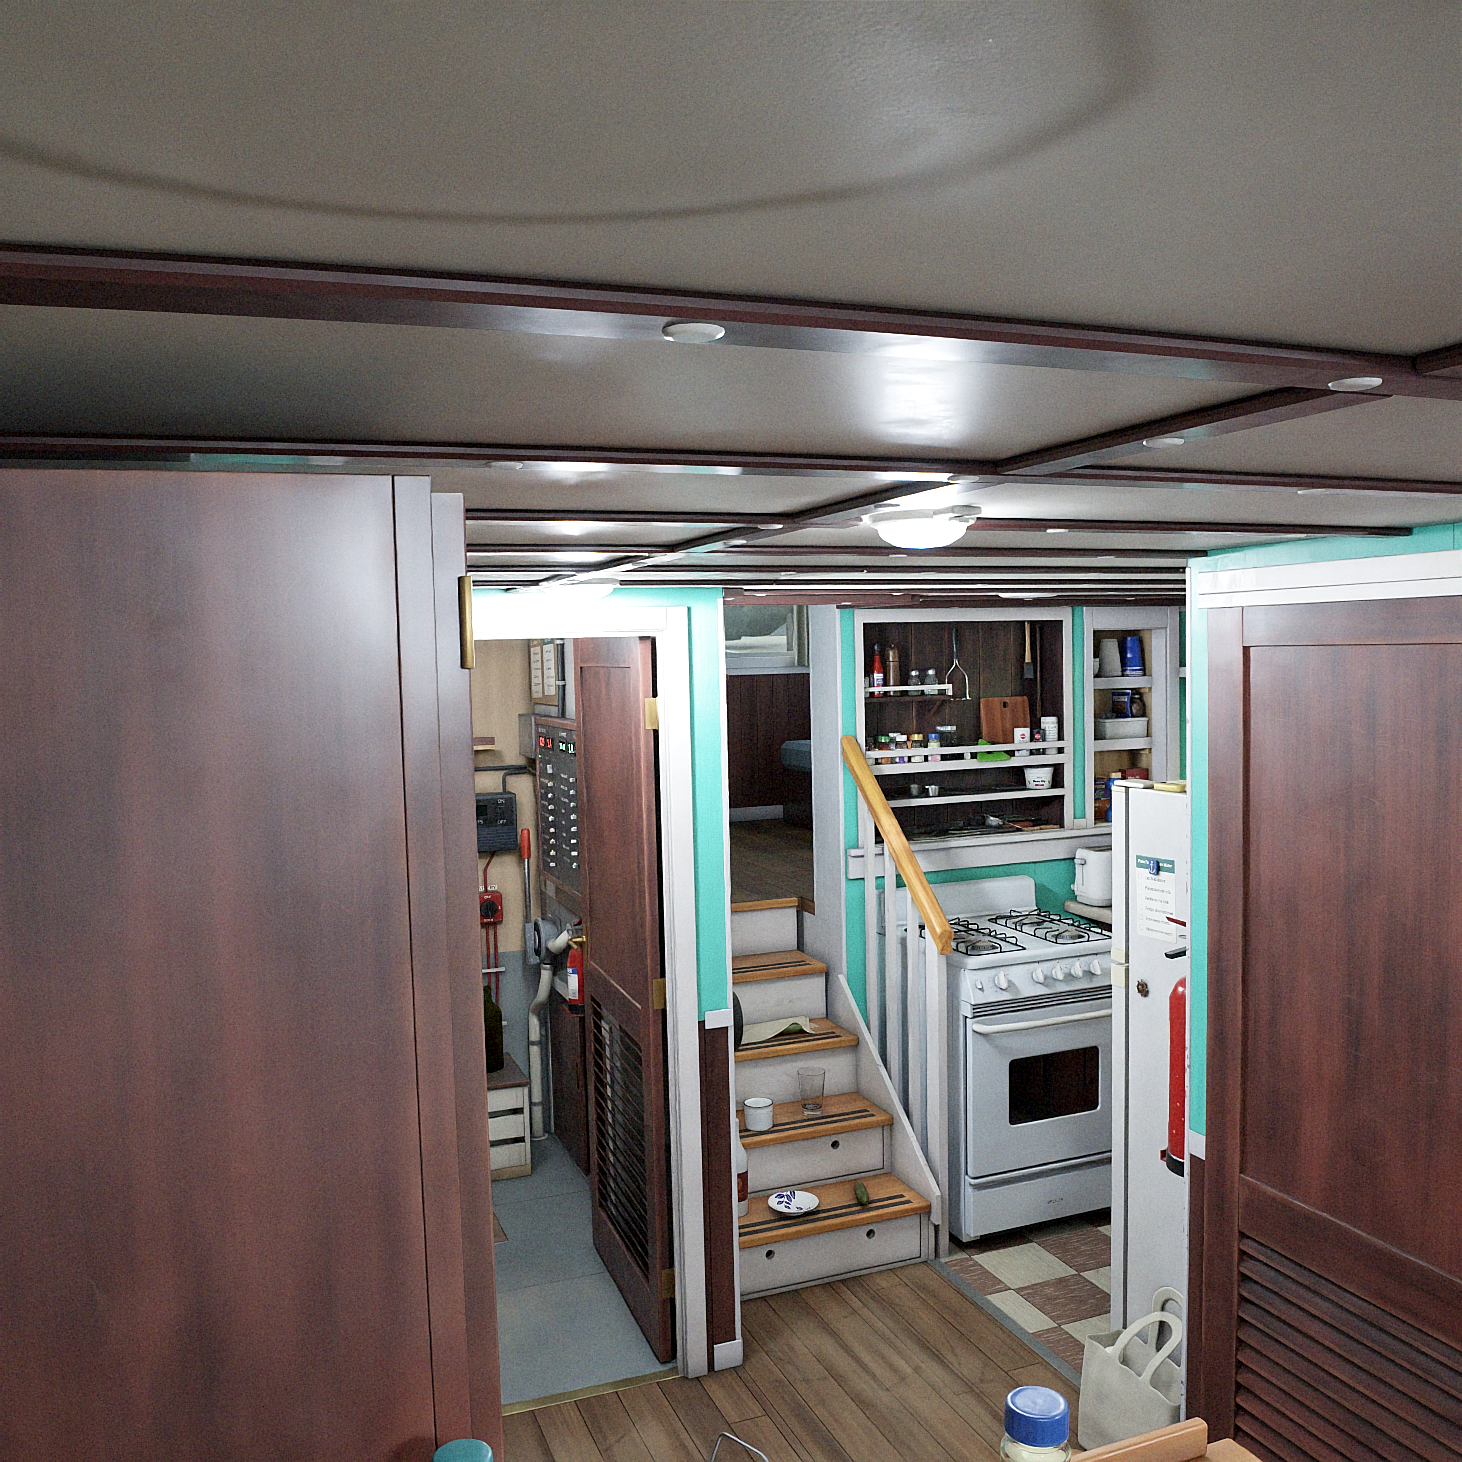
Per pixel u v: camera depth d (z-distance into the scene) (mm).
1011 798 4791
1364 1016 1942
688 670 3187
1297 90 368
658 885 3612
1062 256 528
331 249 496
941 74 356
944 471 1102
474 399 797
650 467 1027
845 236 498
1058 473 1142
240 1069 672
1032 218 480
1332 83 363
